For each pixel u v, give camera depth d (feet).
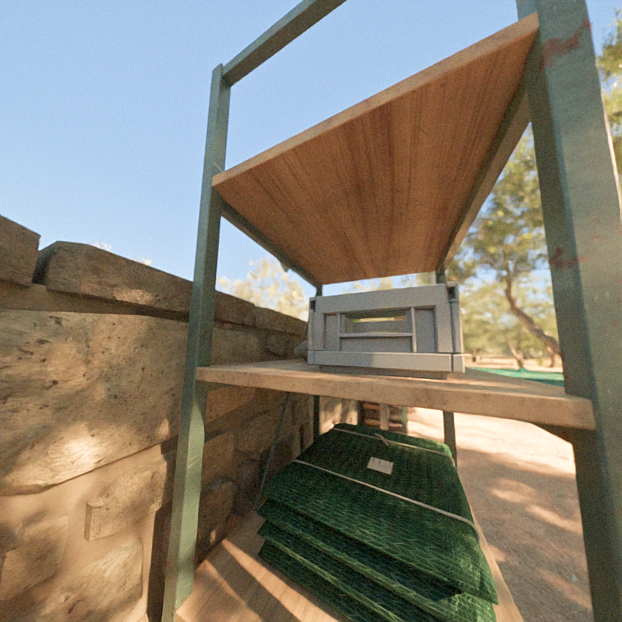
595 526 0.479
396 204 1.341
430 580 0.839
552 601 2.426
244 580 1.103
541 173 0.617
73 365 0.825
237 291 28.510
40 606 0.762
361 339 0.945
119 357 0.959
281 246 1.916
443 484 1.249
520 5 0.689
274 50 1.211
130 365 0.998
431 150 0.980
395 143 0.951
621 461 0.447
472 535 0.939
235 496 1.699
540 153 0.618
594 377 0.478
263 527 1.221
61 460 0.797
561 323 0.560
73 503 0.864
